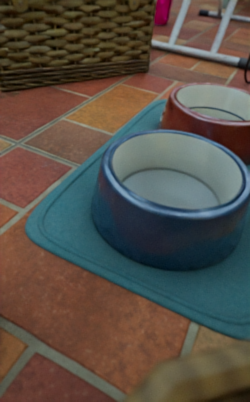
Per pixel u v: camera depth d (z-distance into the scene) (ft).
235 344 0.307
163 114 1.538
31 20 1.737
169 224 0.830
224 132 1.310
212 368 0.277
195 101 1.700
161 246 0.877
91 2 1.856
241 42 3.570
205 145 1.156
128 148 1.136
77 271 0.912
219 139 1.330
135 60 2.296
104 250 0.973
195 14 4.924
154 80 2.297
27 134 1.521
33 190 1.188
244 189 0.929
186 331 0.795
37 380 0.678
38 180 1.239
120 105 1.887
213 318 0.819
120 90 2.083
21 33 1.741
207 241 0.875
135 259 0.940
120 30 2.077
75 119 1.690
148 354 0.741
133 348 0.749
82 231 1.031
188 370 0.274
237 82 2.416
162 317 0.819
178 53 2.914
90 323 0.790
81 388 0.673
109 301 0.843
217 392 0.271
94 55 2.095
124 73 2.312
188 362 0.281
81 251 0.961
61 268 0.916
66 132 1.568
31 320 0.784
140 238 0.888
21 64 1.845
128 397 0.267
